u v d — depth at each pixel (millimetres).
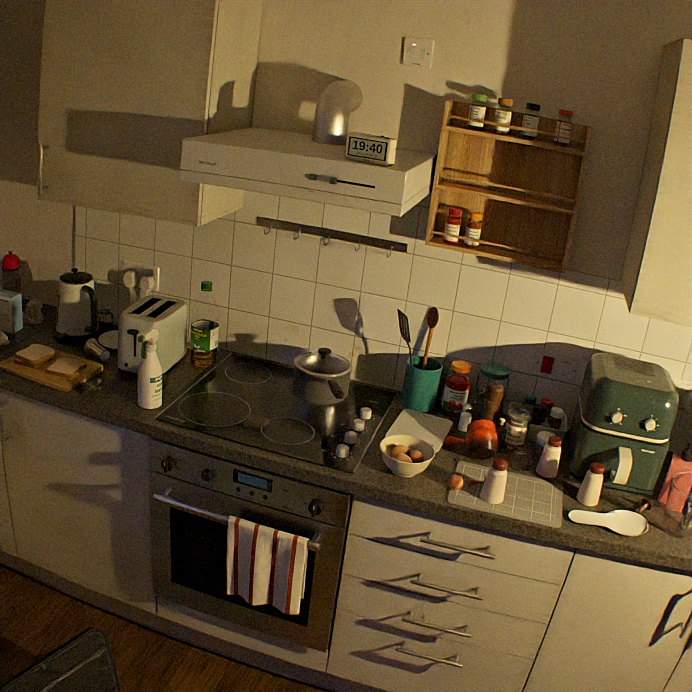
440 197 2120
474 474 1916
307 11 2045
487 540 1800
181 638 2355
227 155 1781
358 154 1727
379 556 1911
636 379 1856
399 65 2027
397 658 2022
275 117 2185
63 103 2009
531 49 1904
